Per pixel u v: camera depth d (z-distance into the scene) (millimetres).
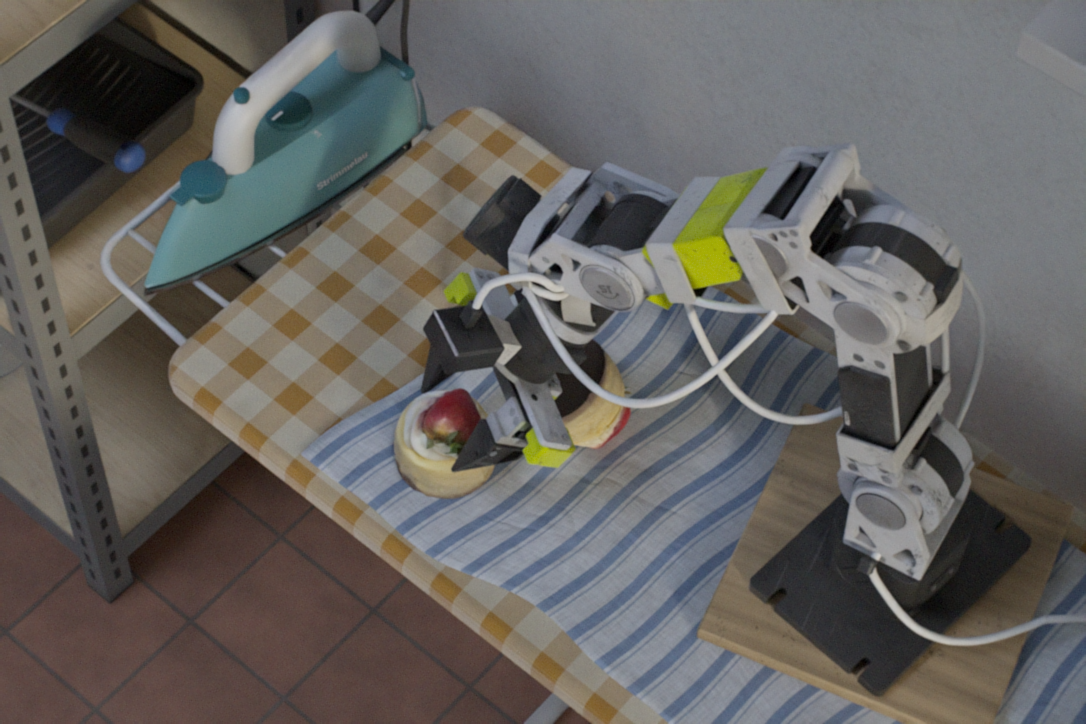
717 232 1450
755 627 1664
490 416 1654
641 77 1980
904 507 1554
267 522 2729
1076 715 1646
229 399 1781
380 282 1848
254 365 1800
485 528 1720
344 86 1889
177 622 2651
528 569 1701
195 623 2651
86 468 2432
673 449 1765
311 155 1863
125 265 2314
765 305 1454
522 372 1648
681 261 1487
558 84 2078
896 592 1628
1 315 2275
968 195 1781
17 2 1970
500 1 2054
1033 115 1671
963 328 1899
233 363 1800
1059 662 1670
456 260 1863
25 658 2619
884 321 1410
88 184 2289
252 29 2412
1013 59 1646
